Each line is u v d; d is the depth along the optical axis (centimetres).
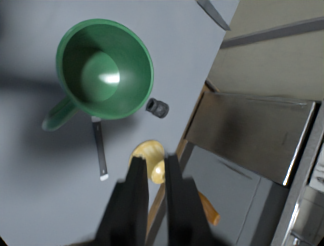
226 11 33.2
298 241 101.5
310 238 102.9
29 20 14.4
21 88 15.1
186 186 6.2
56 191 19.3
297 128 84.5
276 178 83.0
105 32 12.5
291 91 96.6
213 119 126.6
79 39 12.8
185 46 27.8
